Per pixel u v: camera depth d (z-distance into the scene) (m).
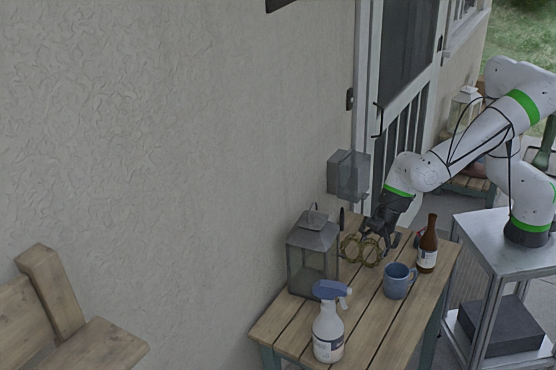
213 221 1.231
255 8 1.148
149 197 1.009
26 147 0.748
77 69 0.788
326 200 1.831
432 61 2.479
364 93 1.815
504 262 1.720
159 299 1.127
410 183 1.479
